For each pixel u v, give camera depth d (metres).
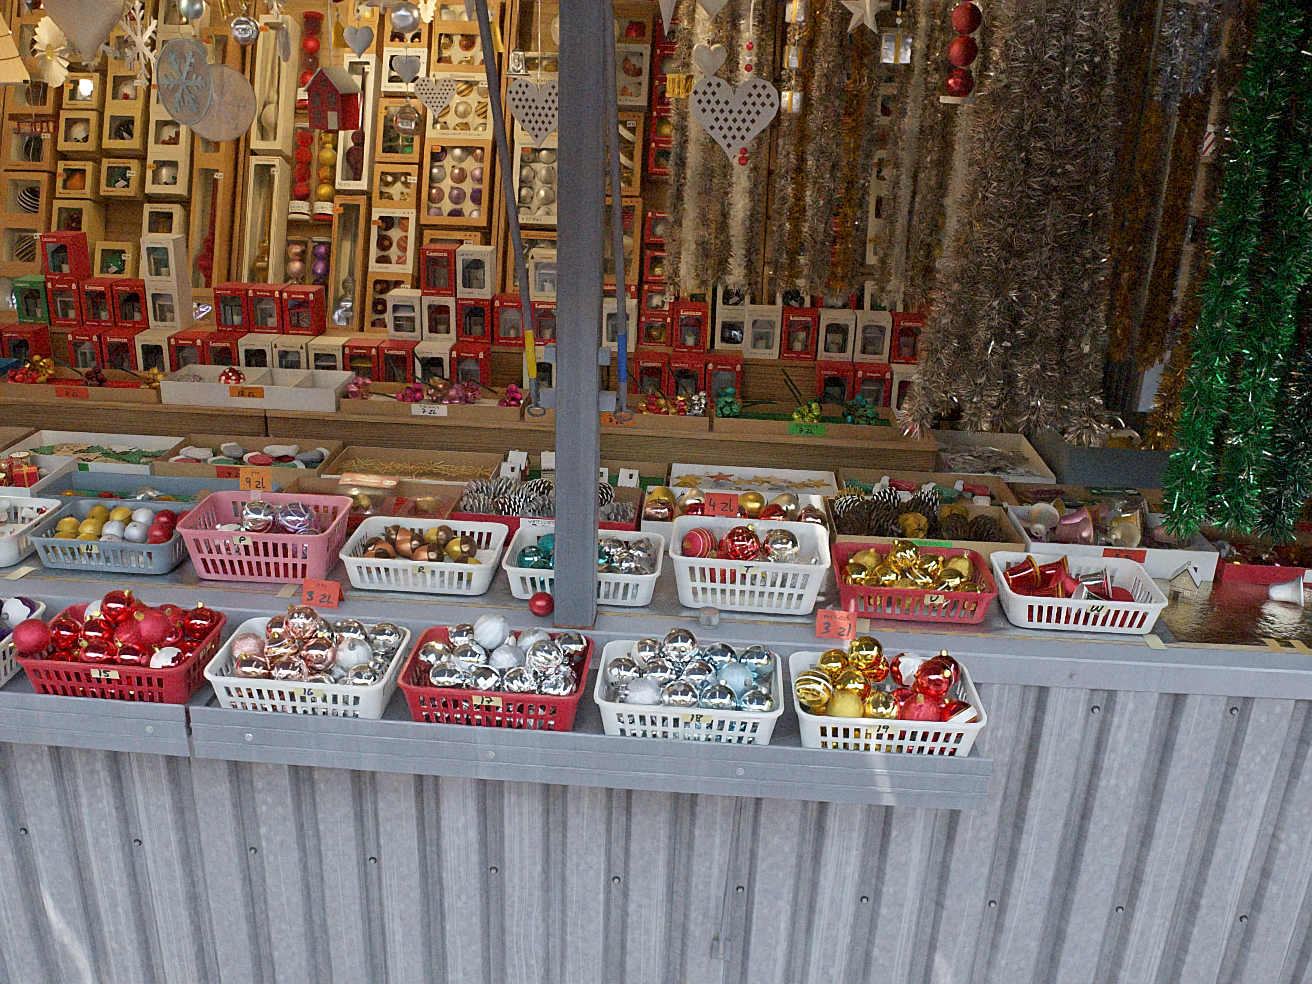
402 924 2.011
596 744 1.534
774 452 2.409
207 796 1.943
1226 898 1.888
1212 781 1.829
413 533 2.098
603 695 1.595
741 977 2.022
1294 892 1.875
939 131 2.424
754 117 1.651
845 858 1.903
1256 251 1.632
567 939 2.006
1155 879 1.880
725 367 2.526
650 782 1.550
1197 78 1.900
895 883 1.915
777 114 3.774
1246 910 1.913
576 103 1.514
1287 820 1.833
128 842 2.005
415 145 3.816
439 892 2.003
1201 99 2.207
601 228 1.577
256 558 1.871
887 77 3.764
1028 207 2.007
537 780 1.560
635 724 1.548
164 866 2.003
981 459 2.558
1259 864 1.879
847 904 1.936
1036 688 1.790
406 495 2.266
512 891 1.971
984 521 2.052
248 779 1.947
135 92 3.843
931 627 1.829
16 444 2.391
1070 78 1.889
